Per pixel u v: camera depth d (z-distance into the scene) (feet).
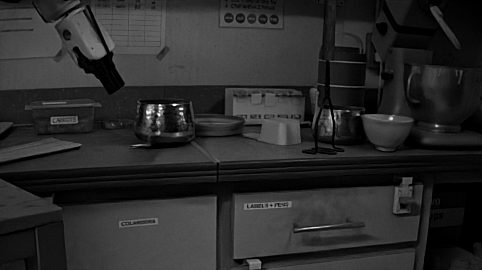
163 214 3.605
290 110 5.214
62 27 3.281
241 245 3.868
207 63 5.402
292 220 3.955
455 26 6.281
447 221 6.079
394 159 4.003
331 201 4.024
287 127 4.214
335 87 4.769
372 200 4.148
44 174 3.169
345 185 4.100
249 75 5.589
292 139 4.269
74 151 3.754
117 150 3.824
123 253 3.581
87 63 3.366
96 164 3.381
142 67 5.189
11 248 1.993
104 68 3.477
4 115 4.774
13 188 2.365
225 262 3.931
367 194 4.117
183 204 3.635
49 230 2.097
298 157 3.807
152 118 3.821
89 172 3.264
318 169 3.806
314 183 4.004
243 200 3.778
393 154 4.084
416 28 4.852
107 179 3.316
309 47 5.727
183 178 3.487
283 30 5.576
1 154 3.479
